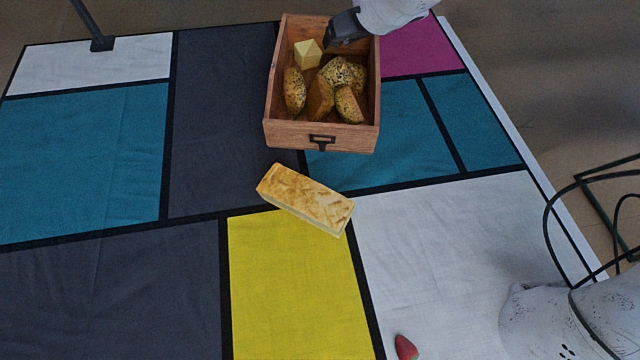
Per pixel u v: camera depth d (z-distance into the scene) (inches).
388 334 22.01
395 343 21.11
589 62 89.19
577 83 84.62
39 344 21.12
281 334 21.84
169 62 35.49
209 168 28.53
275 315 22.45
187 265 24.08
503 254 25.14
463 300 23.28
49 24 91.81
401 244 25.36
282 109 31.91
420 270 24.33
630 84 85.02
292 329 22.02
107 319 22.02
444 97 33.78
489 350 21.64
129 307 22.46
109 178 27.74
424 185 28.19
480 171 29.10
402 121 31.92
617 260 16.76
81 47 36.45
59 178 27.62
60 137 29.86
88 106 31.91
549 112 78.94
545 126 76.55
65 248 24.49
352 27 22.28
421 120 32.05
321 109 28.73
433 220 26.49
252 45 37.31
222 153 29.39
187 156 29.12
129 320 22.03
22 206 26.18
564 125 76.88
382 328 22.20
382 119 31.99
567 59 89.58
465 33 94.36
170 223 25.76
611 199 66.66
